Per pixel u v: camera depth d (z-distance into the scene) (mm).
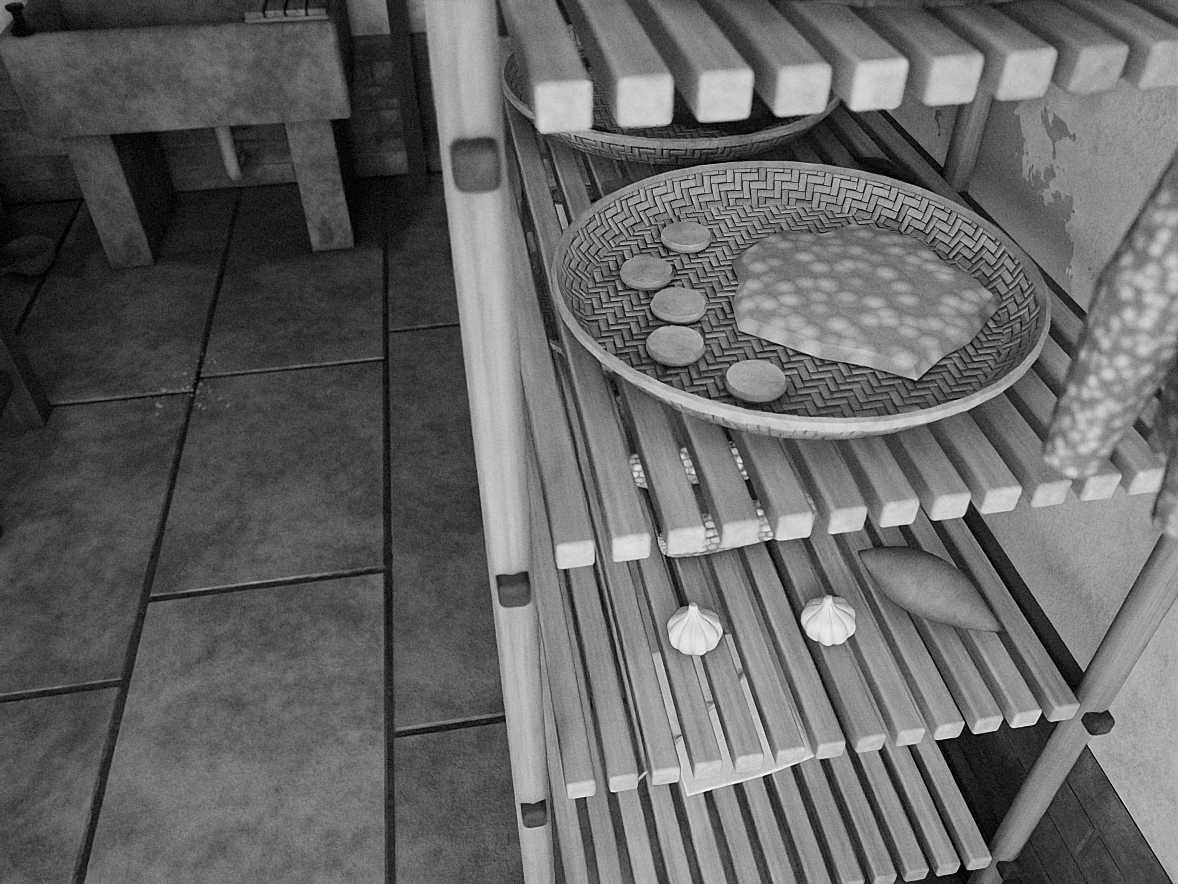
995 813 1317
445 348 2444
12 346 2095
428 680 1694
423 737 1609
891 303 859
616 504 694
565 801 1203
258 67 2416
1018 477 736
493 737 1608
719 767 897
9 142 2906
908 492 703
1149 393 422
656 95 466
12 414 2174
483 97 457
